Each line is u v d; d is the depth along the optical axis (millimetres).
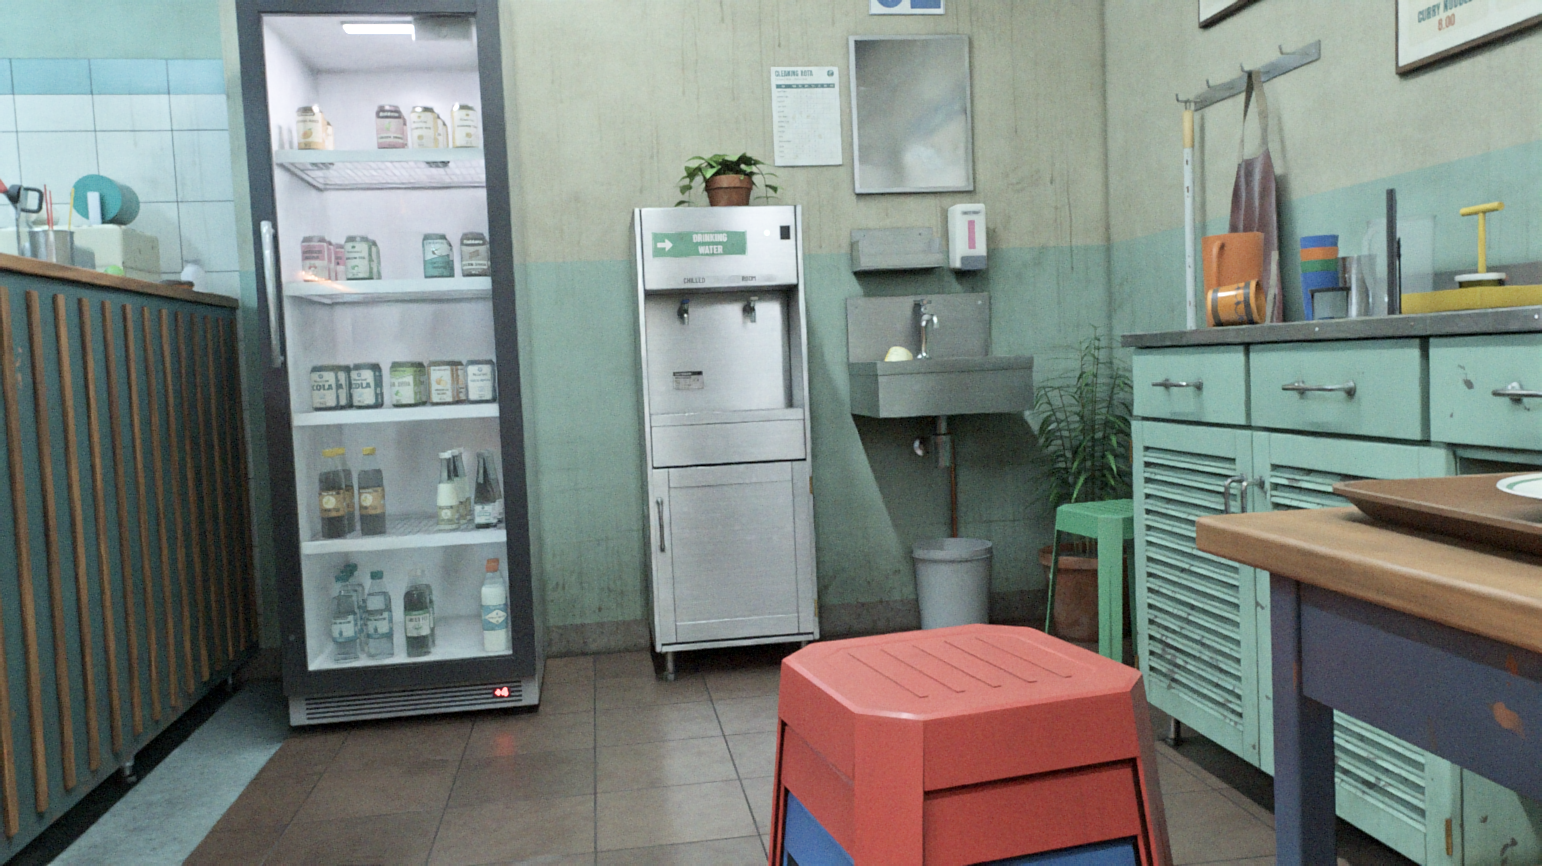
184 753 2851
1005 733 973
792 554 3305
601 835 2229
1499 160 2186
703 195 3613
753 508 3282
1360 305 2411
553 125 3536
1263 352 2073
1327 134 2677
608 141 3563
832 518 3724
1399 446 1740
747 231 3234
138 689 2547
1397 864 1971
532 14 3511
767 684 3213
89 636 2321
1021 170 3757
